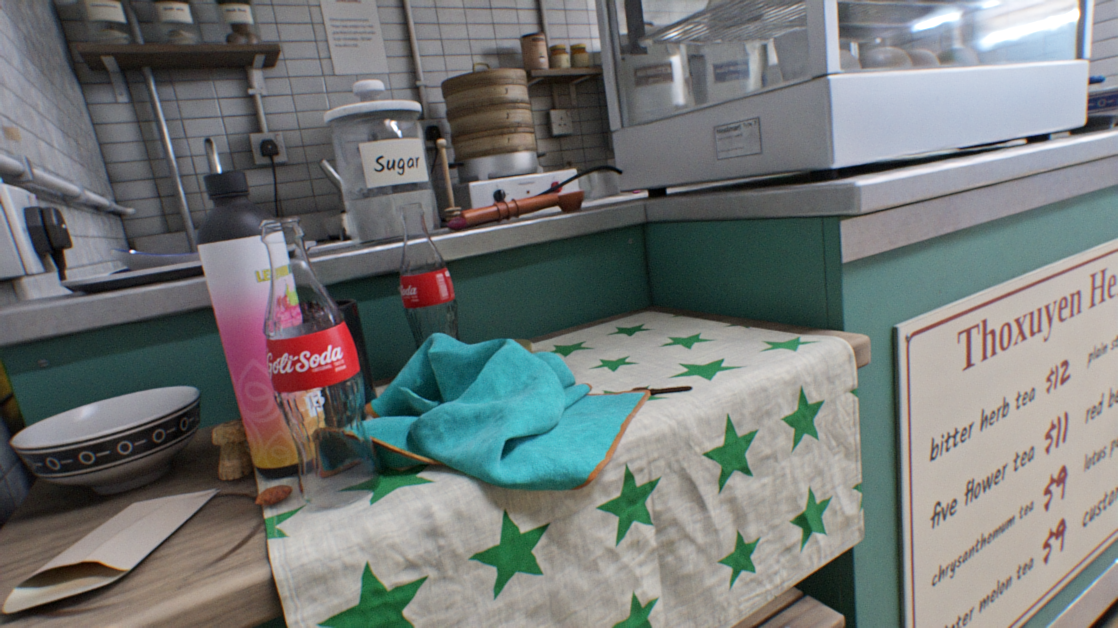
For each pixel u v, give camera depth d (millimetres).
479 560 371
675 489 447
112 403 504
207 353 575
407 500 363
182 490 434
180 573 324
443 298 594
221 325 407
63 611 305
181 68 1660
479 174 1831
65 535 391
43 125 994
